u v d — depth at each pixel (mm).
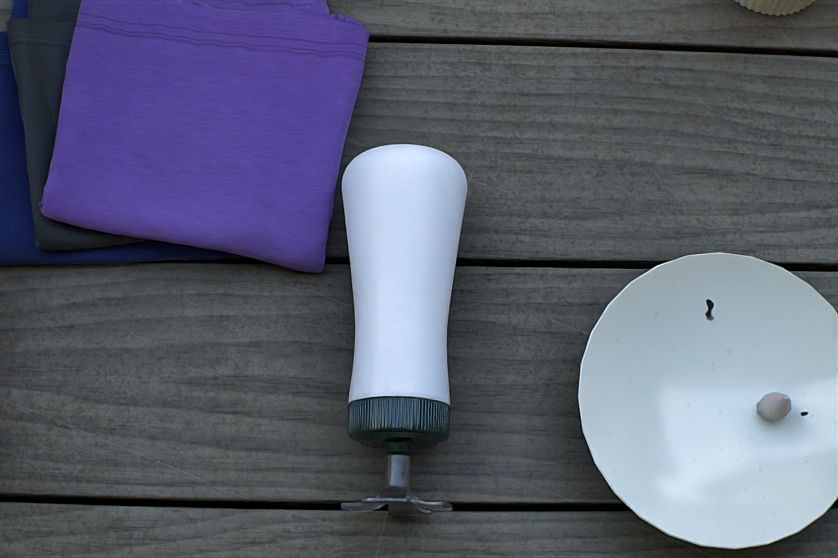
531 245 871
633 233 876
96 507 815
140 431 829
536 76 905
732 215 882
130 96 866
